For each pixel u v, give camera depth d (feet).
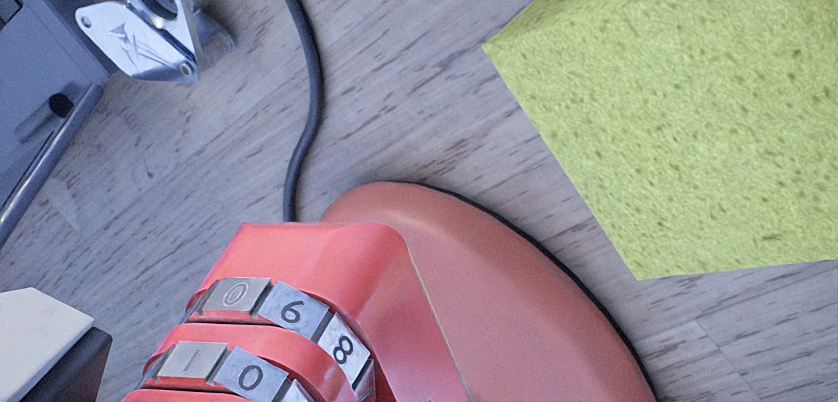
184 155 2.299
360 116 1.994
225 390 0.536
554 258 1.916
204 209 2.351
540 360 1.909
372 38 1.893
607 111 1.542
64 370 0.510
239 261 0.581
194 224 2.393
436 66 1.852
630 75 1.490
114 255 2.608
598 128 1.560
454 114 1.882
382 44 1.888
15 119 2.411
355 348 0.562
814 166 1.417
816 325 1.715
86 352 0.519
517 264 1.896
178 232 2.437
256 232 0.590
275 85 2.065
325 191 2.134
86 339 0.523
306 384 0.544
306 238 0.579
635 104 1.506
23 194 2.110
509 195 1.906
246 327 0.555
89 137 2.437
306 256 0.572
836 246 1.457
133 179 2.428
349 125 2.018
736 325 1.794
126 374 2.843
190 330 0.563
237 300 0.558
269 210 2.245
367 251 0.574
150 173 2.386
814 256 1.483
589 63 1.511
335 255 0.570
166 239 2.472
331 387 0.548
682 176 1.520
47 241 2.731
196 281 2.490
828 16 1.346
